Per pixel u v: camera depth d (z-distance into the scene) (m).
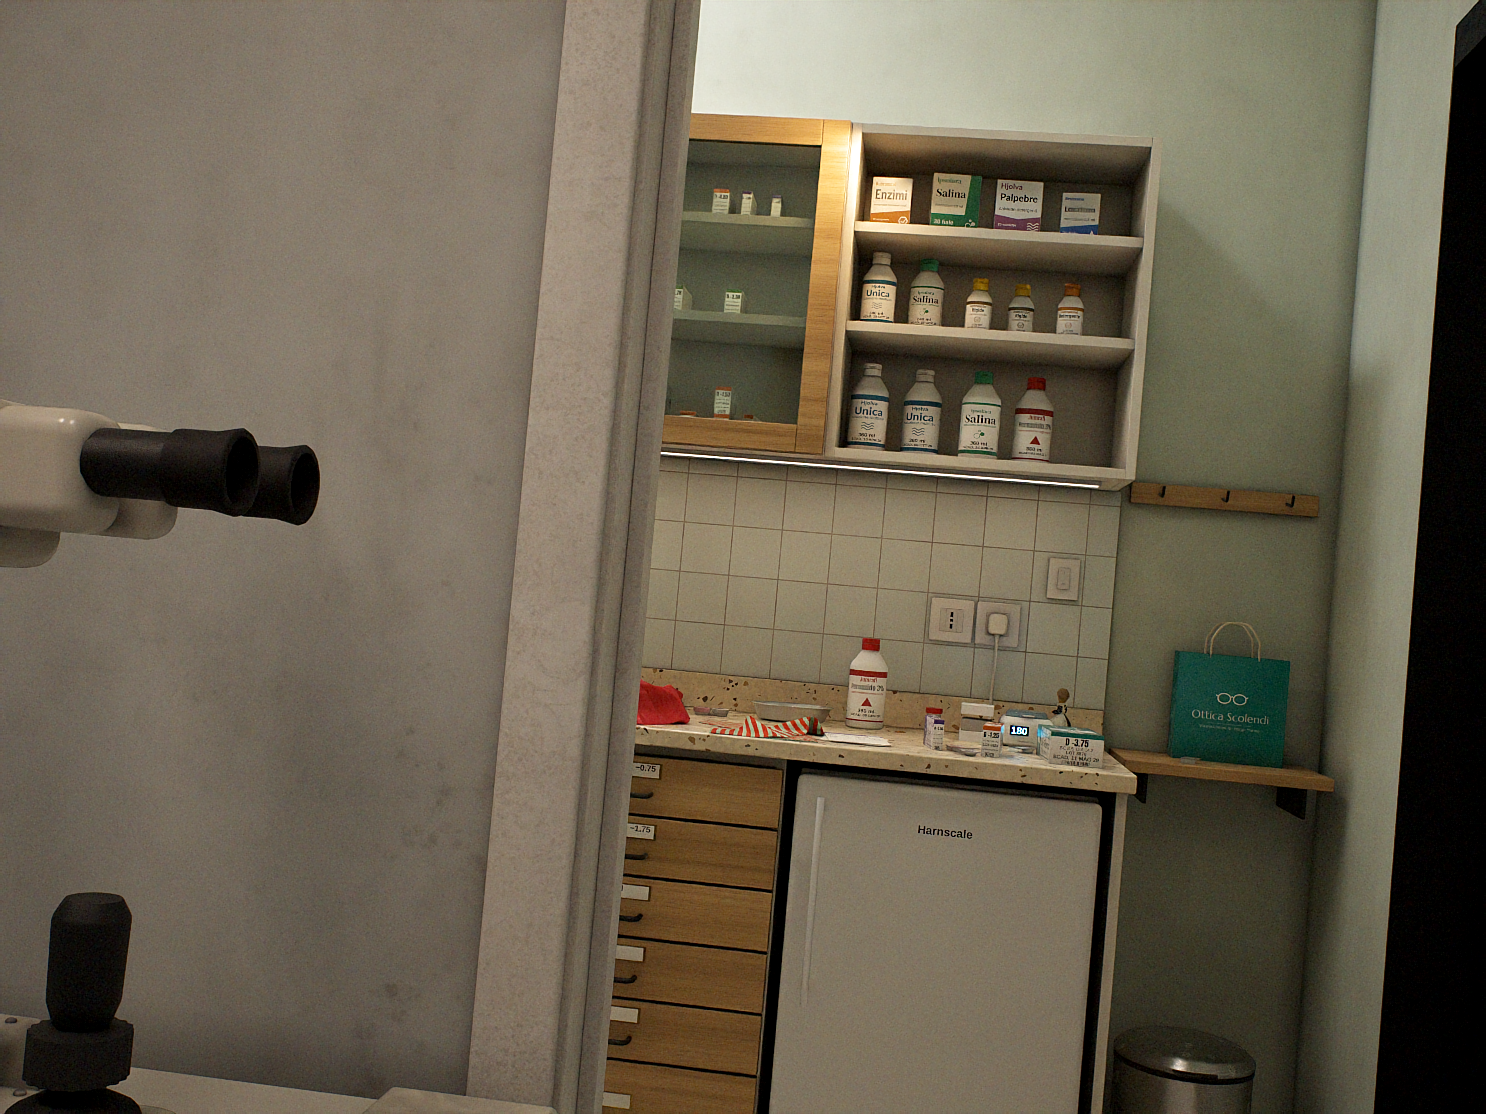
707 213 2.864
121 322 0.987
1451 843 2.417
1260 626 2.967
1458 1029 2.405
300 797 0.961
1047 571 3.012
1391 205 2.769
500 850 0.930
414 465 0.961
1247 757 2.859
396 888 0.952
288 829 0.961
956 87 3.077
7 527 0.665
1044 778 2.476
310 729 0.962
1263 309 2.989
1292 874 2.943
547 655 0.932
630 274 0.949
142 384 0.984
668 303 0.997
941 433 3.046
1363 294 2.908
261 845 0.963
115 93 0.994
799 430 2.797
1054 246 2.817
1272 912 2.944
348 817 0.957
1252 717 2.858
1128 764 2.753
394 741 0.955
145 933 0.970
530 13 0.963
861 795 2.529
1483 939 2.393
